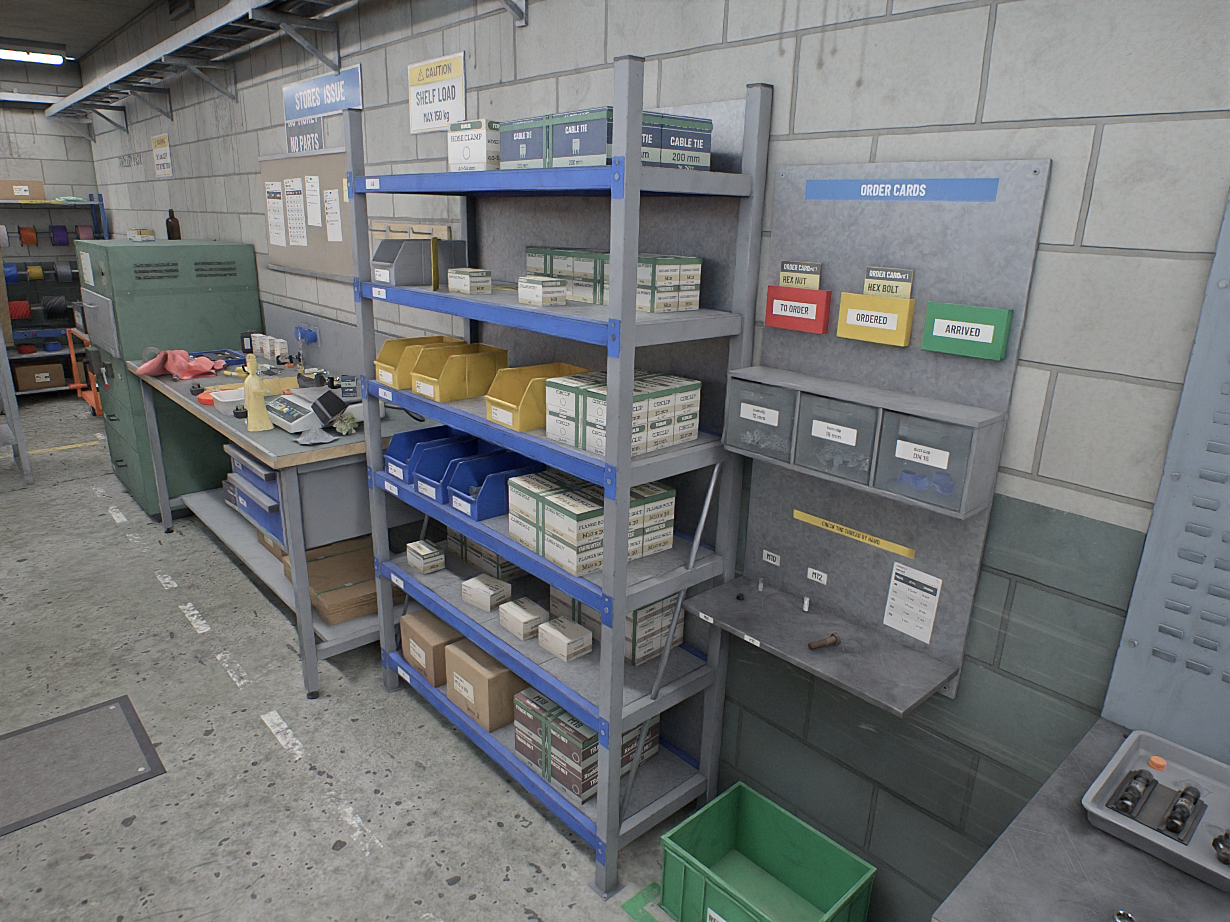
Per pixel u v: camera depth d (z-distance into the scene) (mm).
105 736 2479
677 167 1644
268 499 2590
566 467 1754
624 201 1460
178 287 3956
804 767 1952
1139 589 1297
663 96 1888
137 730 2514
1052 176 1298
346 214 3236
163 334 3962
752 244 1734
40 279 6740
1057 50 1256
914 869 1762
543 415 1937
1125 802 1139
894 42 1451
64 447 5427
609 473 1637
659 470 1720
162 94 4913
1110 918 973
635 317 1550
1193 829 1113
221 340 4156
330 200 3322
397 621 2891
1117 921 962
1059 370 1347
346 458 2584
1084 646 1399
